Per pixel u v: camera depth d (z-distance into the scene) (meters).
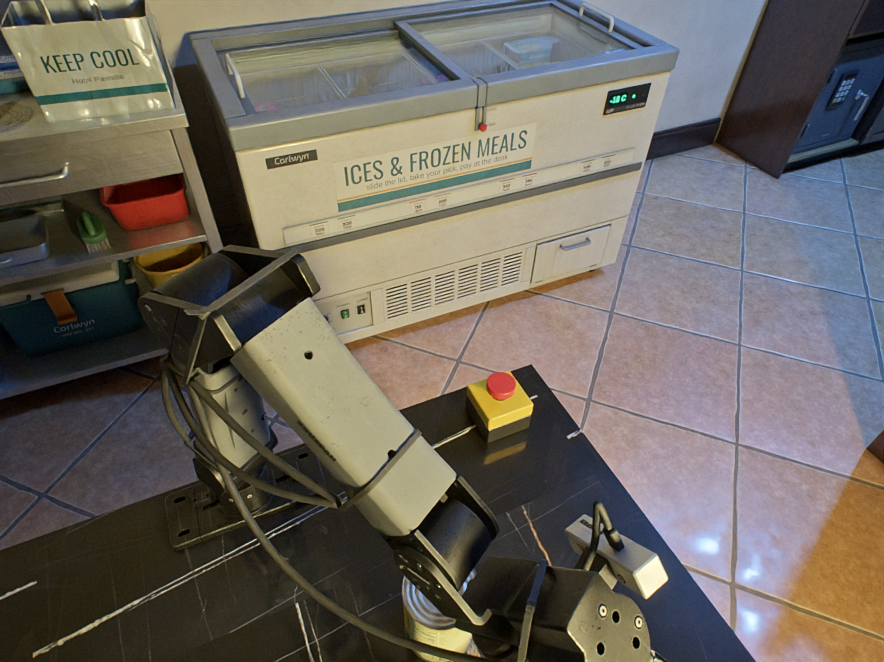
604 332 2.106
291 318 0.390
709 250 2.465
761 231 2.567
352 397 0.404
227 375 0.471
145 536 0.704
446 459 0.785
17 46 1.233
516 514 0.729
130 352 1.830
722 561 1.514
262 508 0.715
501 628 0.415
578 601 0.357
